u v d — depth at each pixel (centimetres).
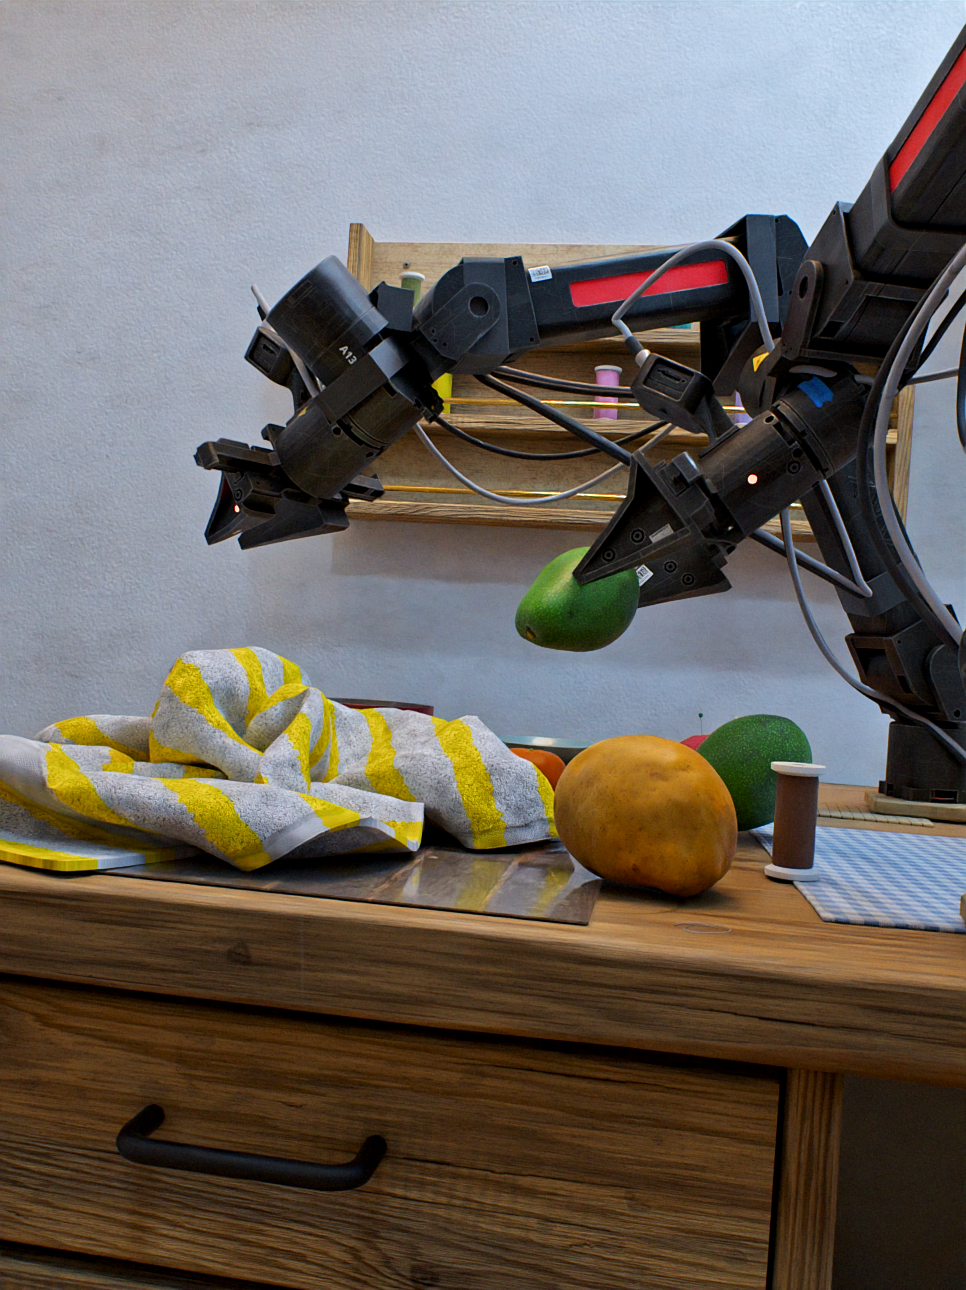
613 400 113.5
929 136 56.2
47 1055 48.9
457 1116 46.0
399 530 121.0
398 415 74.6
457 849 59.2
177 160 125.6
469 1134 45.9
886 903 52.9
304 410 77.9
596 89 118.4
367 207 122.1
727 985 41.7
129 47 126.7
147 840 52.7
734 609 115.4
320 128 123.1
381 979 43.7
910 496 112.8
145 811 49.0
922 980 40.7
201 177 125.1
